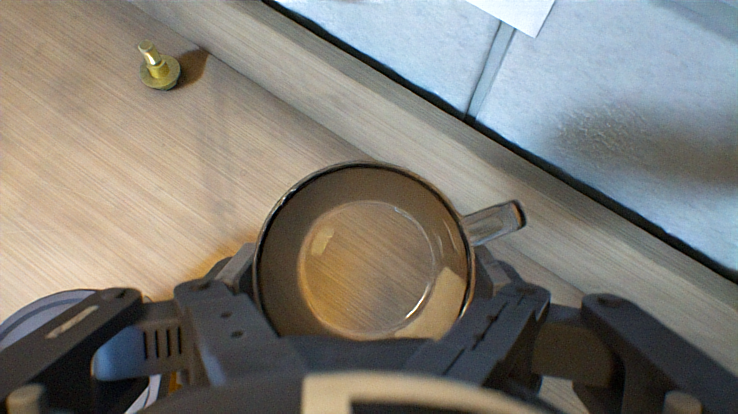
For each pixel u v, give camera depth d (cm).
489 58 29.9
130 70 44.7
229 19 38.3
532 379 12.2
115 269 37.8
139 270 37.8
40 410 8.2
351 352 9.7
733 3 19.6
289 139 42.8
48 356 9.3
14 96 43.1
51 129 42.1
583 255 34.4
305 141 42.8
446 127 33.4
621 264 32.6
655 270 30.9
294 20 38.5
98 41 45.8
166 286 37.5
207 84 44.5
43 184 40.2
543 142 32.3
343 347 9.9
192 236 39.1
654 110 25.4
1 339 27.7
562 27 24.8
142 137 42.2
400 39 32.8
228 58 44.0
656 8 21.4
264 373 7.4
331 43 37.9
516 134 33.3
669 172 28.0
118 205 39.8
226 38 41.2
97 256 38.1
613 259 32.6
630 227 31.2
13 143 41.4
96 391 11.5
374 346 10.0
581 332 11.8
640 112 26.0
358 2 32.4
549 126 30.8
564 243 34.7
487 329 9.4
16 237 38.4
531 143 33.1
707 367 9.2
